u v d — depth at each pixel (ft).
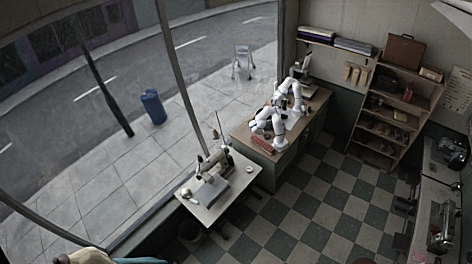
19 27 1.296
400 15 5.699
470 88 5.195
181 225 5.793
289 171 8.467
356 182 8.252
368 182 8.205
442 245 3.287
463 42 4.739
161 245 5.439
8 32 1.131
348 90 8.644
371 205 7.266
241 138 6.674
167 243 5.698
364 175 8.529
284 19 7.452
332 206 7.375
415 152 7.992
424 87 6.374
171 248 5.648
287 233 6.513
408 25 5.704
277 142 6.203
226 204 5.141
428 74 5.391
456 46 4.961
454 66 5.284
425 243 3.832
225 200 5.242
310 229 6.618
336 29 7.457
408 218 6.547
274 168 6.257
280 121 5.234
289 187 8.164
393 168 8.065
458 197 4.748
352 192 7.852
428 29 5.331
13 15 1.123
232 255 5.741
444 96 6.002
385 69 7.049
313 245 6.097
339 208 7.282
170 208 5.238
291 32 8.130
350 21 6.933
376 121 8.319
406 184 7.908
